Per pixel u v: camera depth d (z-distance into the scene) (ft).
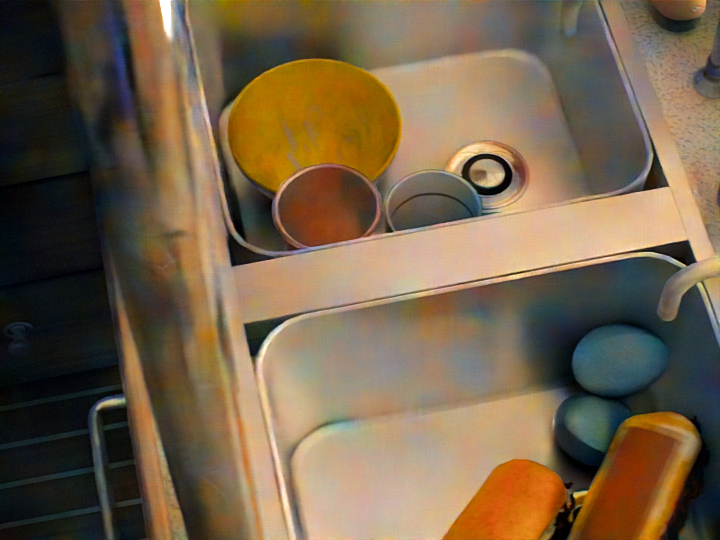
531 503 4.238
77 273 6.458
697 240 4.265
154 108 1.476
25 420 7.337
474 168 5.037
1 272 6.329
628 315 4.464
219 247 4.279
